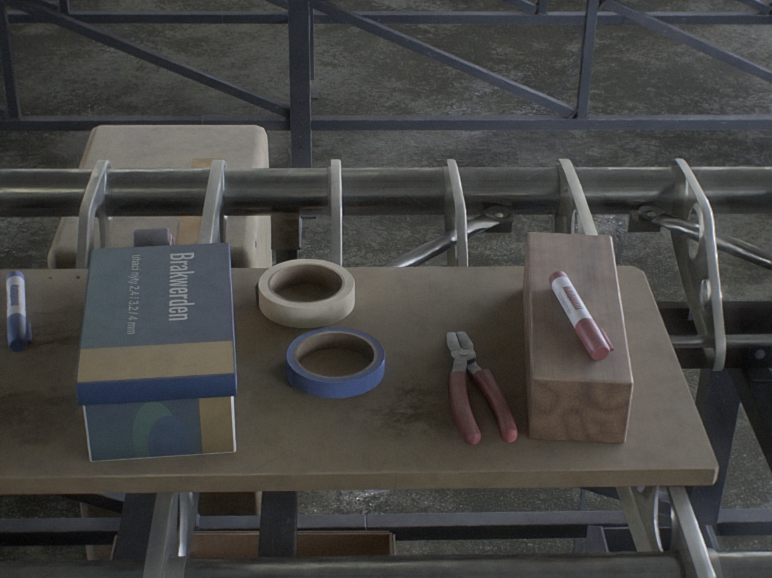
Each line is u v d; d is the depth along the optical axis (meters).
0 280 1.477
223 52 4.429
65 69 4.286
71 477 1.198
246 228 2.017
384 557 1.178
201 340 1.224
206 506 2.199
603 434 1.244
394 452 1.234
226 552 1.742
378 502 2.542
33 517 2.490
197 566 1.161
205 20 3.987
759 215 3.534
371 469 1.212
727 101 4.158
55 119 3.338
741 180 1.811
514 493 2.570
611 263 1.391
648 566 1.171
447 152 3.822
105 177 1.779
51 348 1.367
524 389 1.320
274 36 4.557
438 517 2.051
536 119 3.386
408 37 3.271
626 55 4.465
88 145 2.254
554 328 1.286
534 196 1.798
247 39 4.530
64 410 1.279
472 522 2.043
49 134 3.879
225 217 1.824
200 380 1.179
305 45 3.242
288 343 1.382
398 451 1.235
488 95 4.167
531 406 1.234
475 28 4.652
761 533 2.069
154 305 1.272
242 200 1.783
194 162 2.197
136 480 1.202
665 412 1.292
